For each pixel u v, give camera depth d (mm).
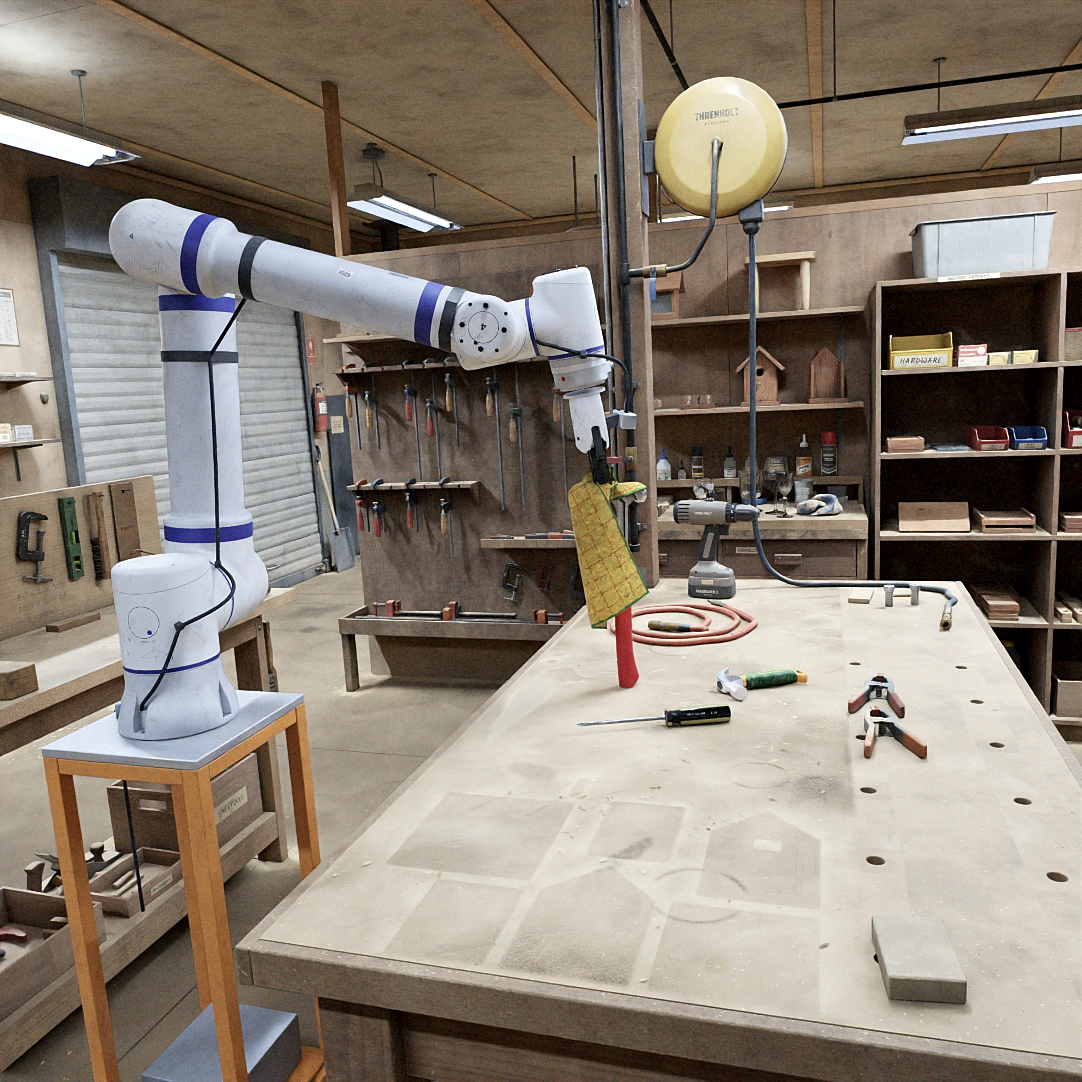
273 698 1679
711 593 2371
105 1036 1582
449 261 4239
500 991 878
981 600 3625
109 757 1450
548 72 4290
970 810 1175
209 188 6266
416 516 4444
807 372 3861
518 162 6036
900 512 3552
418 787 1337
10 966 1937
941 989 818
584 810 1233
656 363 4041
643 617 2230
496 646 4512
